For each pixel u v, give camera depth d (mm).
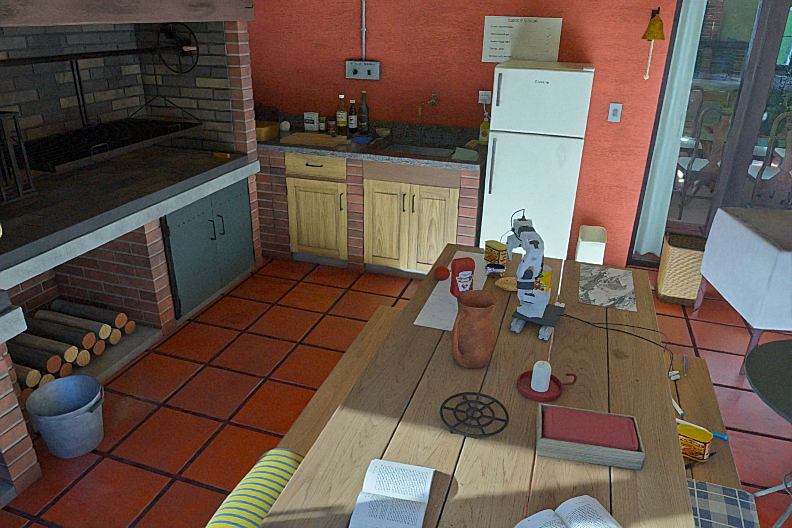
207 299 3558
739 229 3013
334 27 4042
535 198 3435
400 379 1601
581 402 1519
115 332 3011
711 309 3631
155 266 3057
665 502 1203
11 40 2817
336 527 1133
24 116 2960
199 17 2994
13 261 2199
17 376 2526
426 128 4099
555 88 3155
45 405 2369
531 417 1459
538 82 3171
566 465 1303
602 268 2329
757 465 2347
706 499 1521
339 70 4156
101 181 3084
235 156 3653
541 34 3632
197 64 3550
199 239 3350
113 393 2723
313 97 4303
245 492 1406
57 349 2720
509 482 1253
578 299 2069
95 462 2301
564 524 1131
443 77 3941
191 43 3506
